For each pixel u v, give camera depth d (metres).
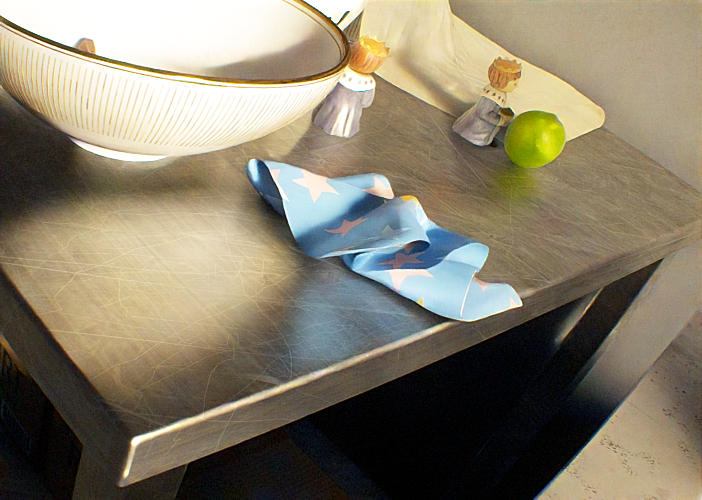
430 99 0.778
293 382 0.397
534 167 0.709
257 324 0.424
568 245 0.619
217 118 0.428
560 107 0.903
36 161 0.479
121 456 0.341
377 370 0.453
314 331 0.435
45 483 1.030
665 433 0.483
